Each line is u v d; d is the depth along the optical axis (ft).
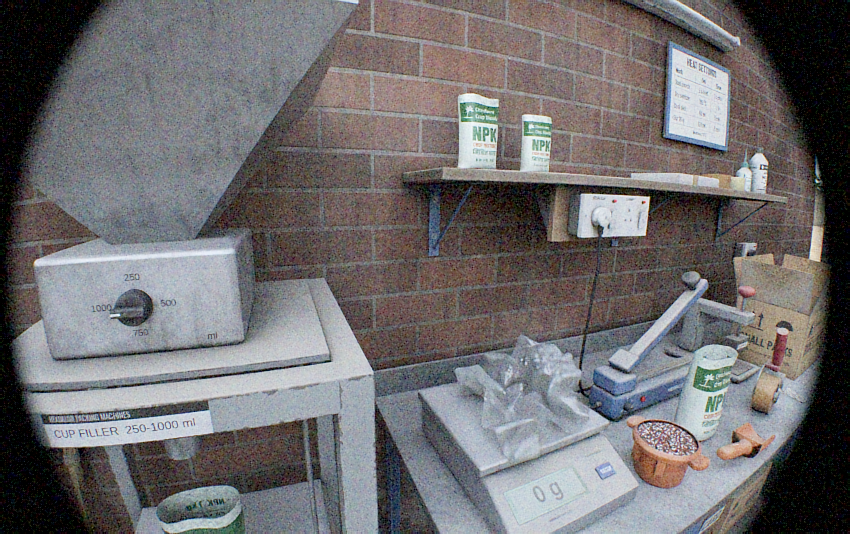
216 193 1.306
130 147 1.079
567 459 1.997
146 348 1.203
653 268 4.189
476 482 1.910
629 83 3.509
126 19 0.821
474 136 2.469
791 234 5.668
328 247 2.760
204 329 1.265
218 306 1.269
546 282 3.607
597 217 2.524
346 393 1.197
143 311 1.098
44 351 1.154
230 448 2.789
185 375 1.120
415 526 3.661
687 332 3.810
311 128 2.544
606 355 3.945
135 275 1.146
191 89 1.023
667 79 3.653
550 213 2.678
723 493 1.919
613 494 1.865
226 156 1.216
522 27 2.962
